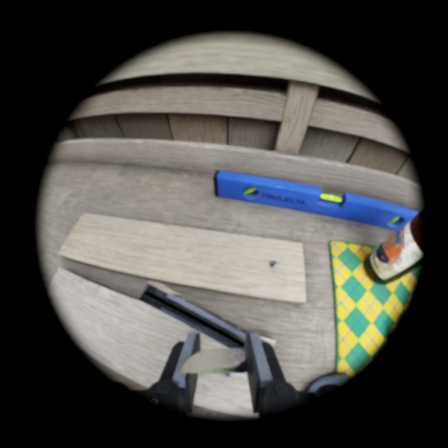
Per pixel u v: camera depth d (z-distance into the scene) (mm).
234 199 356
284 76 220
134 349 190
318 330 221
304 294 231
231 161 361
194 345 82
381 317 221
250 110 286
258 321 230
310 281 261
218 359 82
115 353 185
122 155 398
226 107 289
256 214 334
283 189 304
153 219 325
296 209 338
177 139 408
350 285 252
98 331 198
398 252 196
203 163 379
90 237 278
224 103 284
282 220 327
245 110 288
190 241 277
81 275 259
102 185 381
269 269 251
